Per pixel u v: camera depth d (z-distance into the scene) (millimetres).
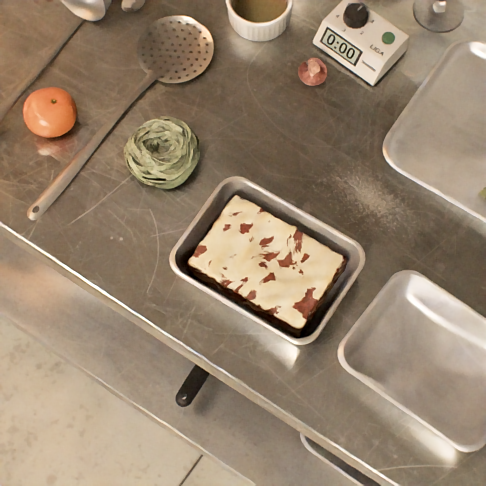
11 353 2511
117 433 2447
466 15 1768
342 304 1605
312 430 1544
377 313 1577
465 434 1538
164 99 1720
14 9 1780
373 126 1701
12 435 2446
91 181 1675
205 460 2425
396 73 1732
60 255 1635
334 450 1552
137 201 1663
